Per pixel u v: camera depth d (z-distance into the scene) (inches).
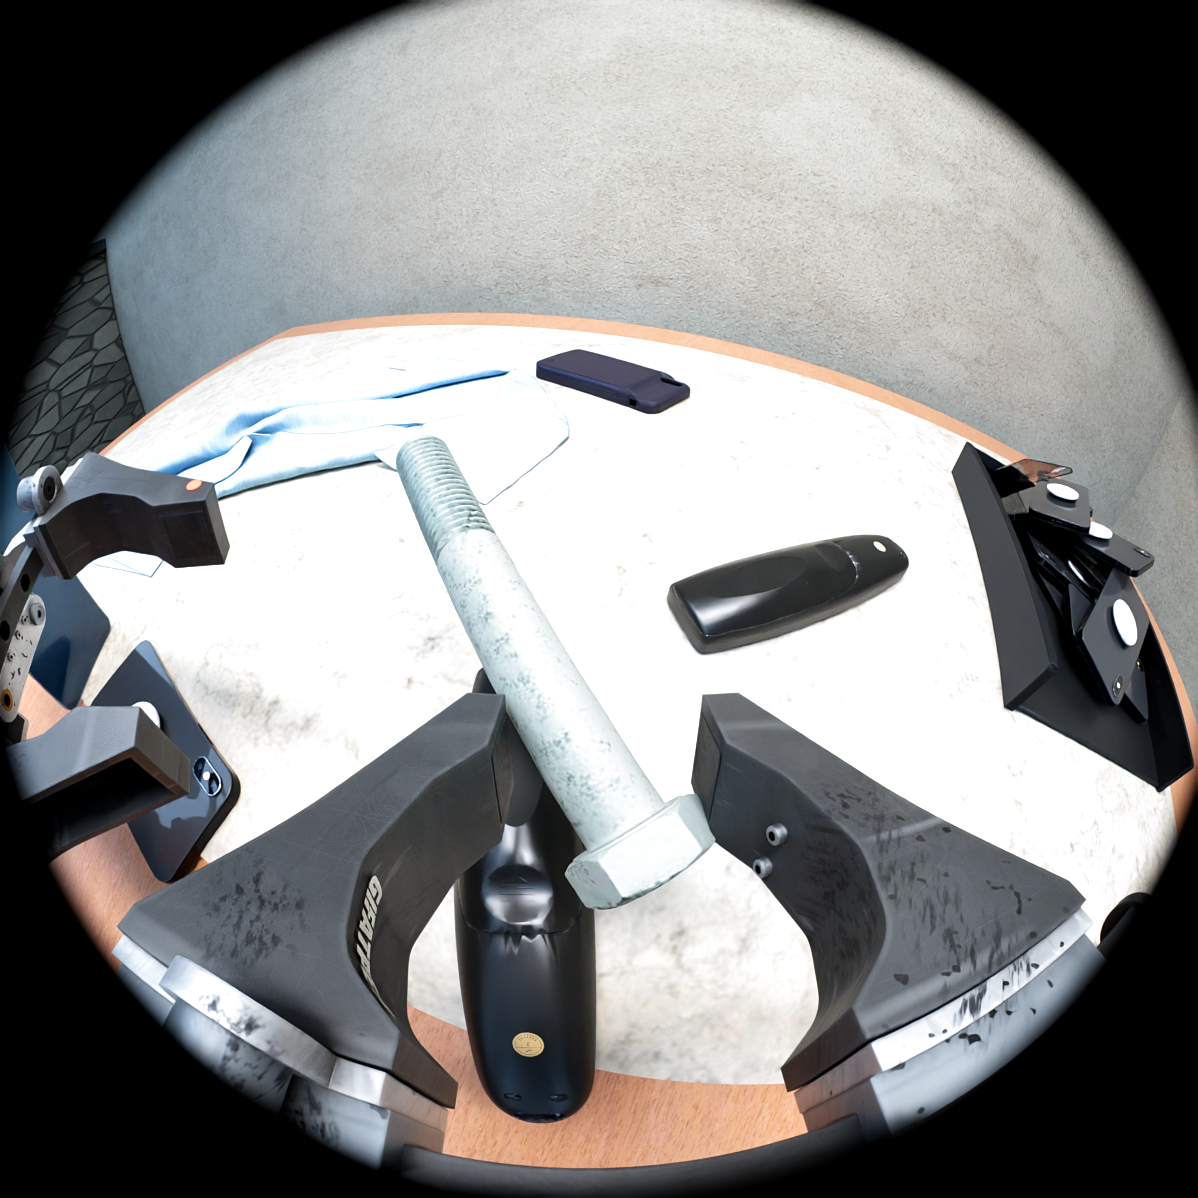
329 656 7.19
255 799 5.10
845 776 2.49
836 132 13.97
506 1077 2.68
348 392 13.82
